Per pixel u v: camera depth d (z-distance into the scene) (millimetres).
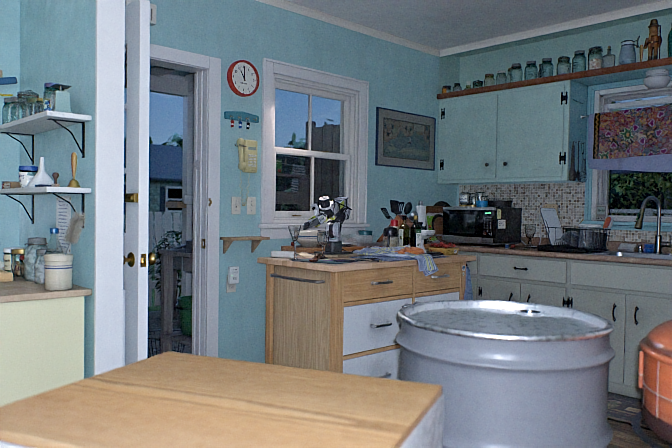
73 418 1122
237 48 3849
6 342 2142
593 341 1608
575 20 4375
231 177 3847
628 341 3851
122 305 2378
